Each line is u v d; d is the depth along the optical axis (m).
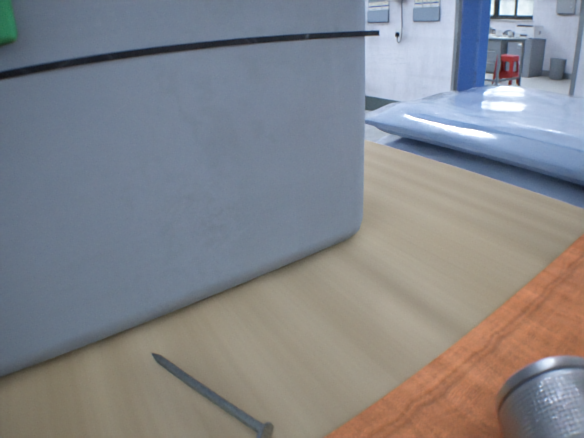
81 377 0.112
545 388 0.070
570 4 5.795
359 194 0.168
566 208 0.198
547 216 0.191
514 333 0.118
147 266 0.121
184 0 0.100
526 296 0.134
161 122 0.109
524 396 0.073
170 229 0.122
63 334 0.112
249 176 0.132
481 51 0.654
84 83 0.094
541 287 0.138
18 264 0.098
